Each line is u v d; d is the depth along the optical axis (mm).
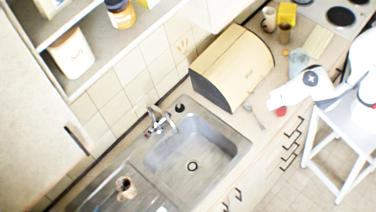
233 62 1809
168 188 1674
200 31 1891
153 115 1752
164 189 1674
